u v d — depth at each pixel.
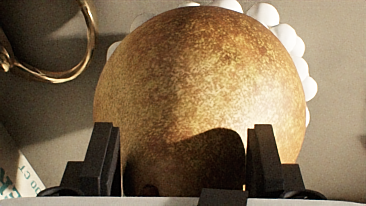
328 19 0.441
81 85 0.479
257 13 0.399
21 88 0.487
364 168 0.463
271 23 0.400
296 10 0.443
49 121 0.490
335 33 0.443
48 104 0.487
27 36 0.476
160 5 0.456
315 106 0.458
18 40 0.478
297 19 0.444
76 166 0.234
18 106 0.491
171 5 0.455
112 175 0.224
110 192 0.219
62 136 0.492
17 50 0.480
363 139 0.458
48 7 0.468
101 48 0.470
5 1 0.472
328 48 0.446
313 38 0.446
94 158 0.220
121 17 0.462
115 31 0.465
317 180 0.471
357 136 0.458
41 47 0.477
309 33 0.446
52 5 0.467
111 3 0.461
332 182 0.469
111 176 0.221
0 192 0.457
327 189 0.471
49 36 0.474
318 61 0.449
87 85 0.479
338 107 0.455
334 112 0.457
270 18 0.399
